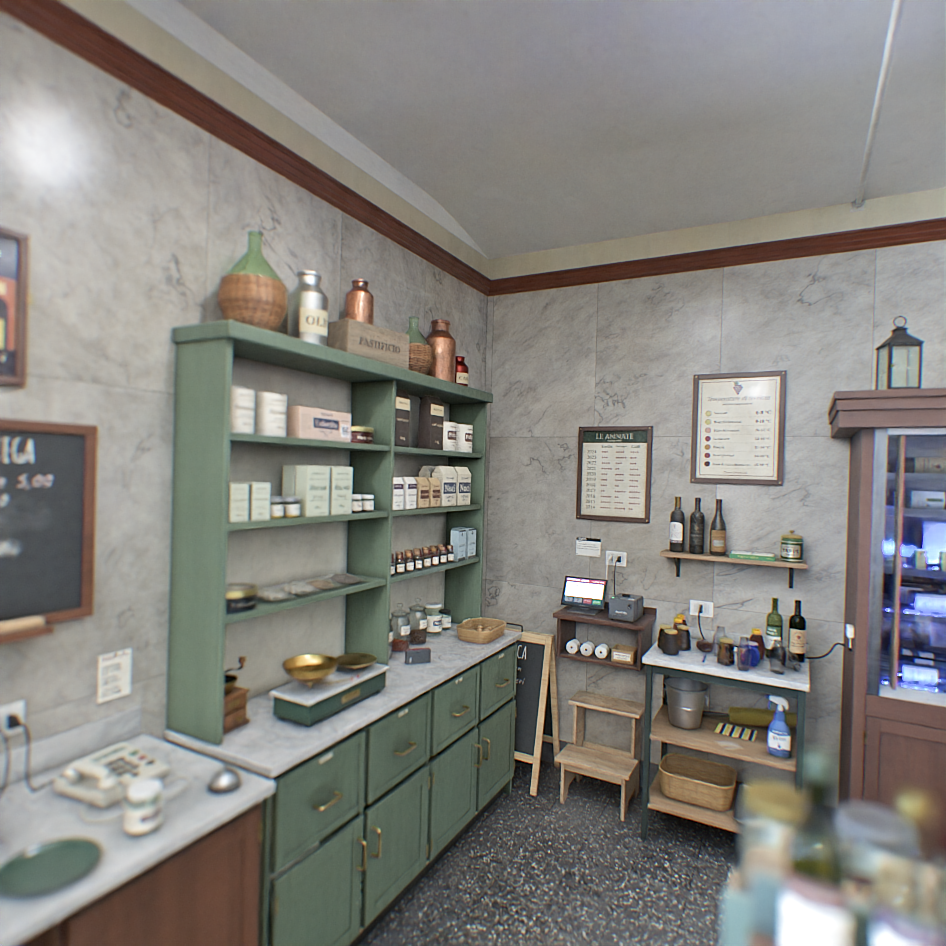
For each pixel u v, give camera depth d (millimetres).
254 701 2296
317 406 2614
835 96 2399
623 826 3117
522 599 3873
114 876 1284
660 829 3100
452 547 3247
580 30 2082
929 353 2890
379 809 2283
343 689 2201
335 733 2040
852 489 2804
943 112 2452
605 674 3617
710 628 3342
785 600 3170
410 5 1992
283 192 2430
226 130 2158
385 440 2713
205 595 1951
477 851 2878
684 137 2719
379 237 2981
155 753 1821
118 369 1866
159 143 1962
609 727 3603
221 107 2109
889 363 2469
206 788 1633
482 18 2040
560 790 3327
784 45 2126
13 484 1612
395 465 3128
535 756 3425
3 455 1590
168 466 2023
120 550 1888
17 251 1610
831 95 2394
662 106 2496
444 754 2698
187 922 1467
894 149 2681
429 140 2803
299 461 2529
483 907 2509
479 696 3009
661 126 2638
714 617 3333
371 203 2845
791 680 2713
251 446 2307
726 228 3316
